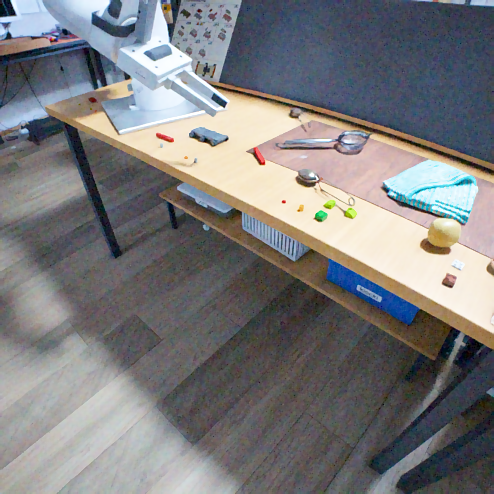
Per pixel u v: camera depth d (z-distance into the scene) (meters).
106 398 1.065
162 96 0.895
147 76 0.518
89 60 3.011
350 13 0.798
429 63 0.711
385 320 1.025
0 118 2.753
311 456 0.934
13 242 1.667
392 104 0.779
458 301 0.414
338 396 1.069
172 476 0.895
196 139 0.778
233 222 1.392
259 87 1.002
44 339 1.230
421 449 0.931
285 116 0.883
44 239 1.679
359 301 1.082
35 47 2.040
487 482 0.854
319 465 0.915
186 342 1.229
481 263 0.465
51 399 1.054
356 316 1.305
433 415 0.585
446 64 0.690
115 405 1.048
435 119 0.725
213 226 1.384
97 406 1.043
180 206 1.487
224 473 0.903
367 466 0.906
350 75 0.829
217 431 0.993
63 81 3.012
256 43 0.983
